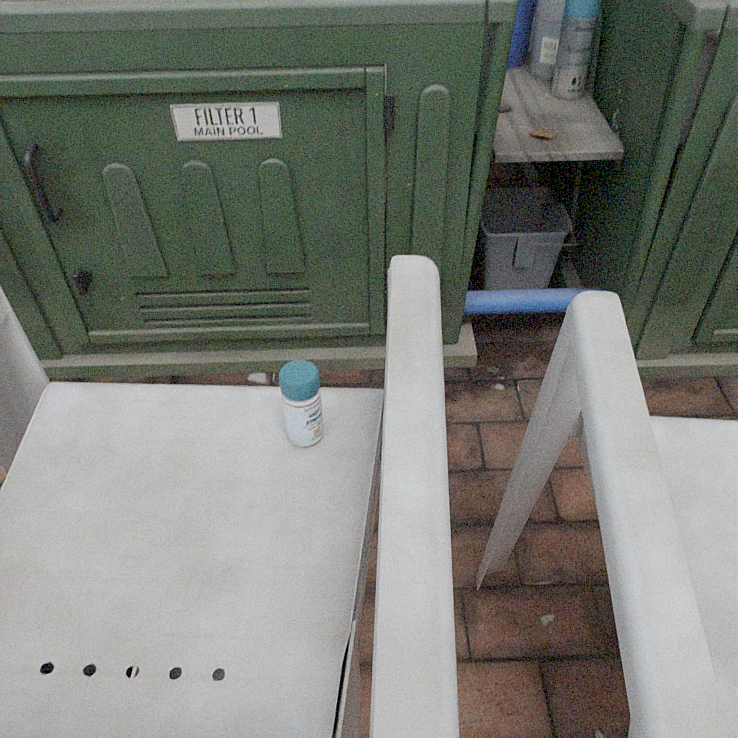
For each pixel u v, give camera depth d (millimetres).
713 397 1453
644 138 1222
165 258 1339
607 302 690
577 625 1102
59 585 632
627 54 1275
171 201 1250
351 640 591
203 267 1343
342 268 1369
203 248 1312
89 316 1436
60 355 1499
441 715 359
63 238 1299
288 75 1085
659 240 1282
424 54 1080
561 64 1397
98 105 1121
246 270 1365
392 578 412
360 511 684
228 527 674
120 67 1081
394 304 597
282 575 636
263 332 1467
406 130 1168
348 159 1203
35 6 1026
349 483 707
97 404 790
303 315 1468
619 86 1327
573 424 884
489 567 1169
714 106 1101
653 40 1155
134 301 1411
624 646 467
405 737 349
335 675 570
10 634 599
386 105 1117
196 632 599
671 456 805
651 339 1439
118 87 1089
